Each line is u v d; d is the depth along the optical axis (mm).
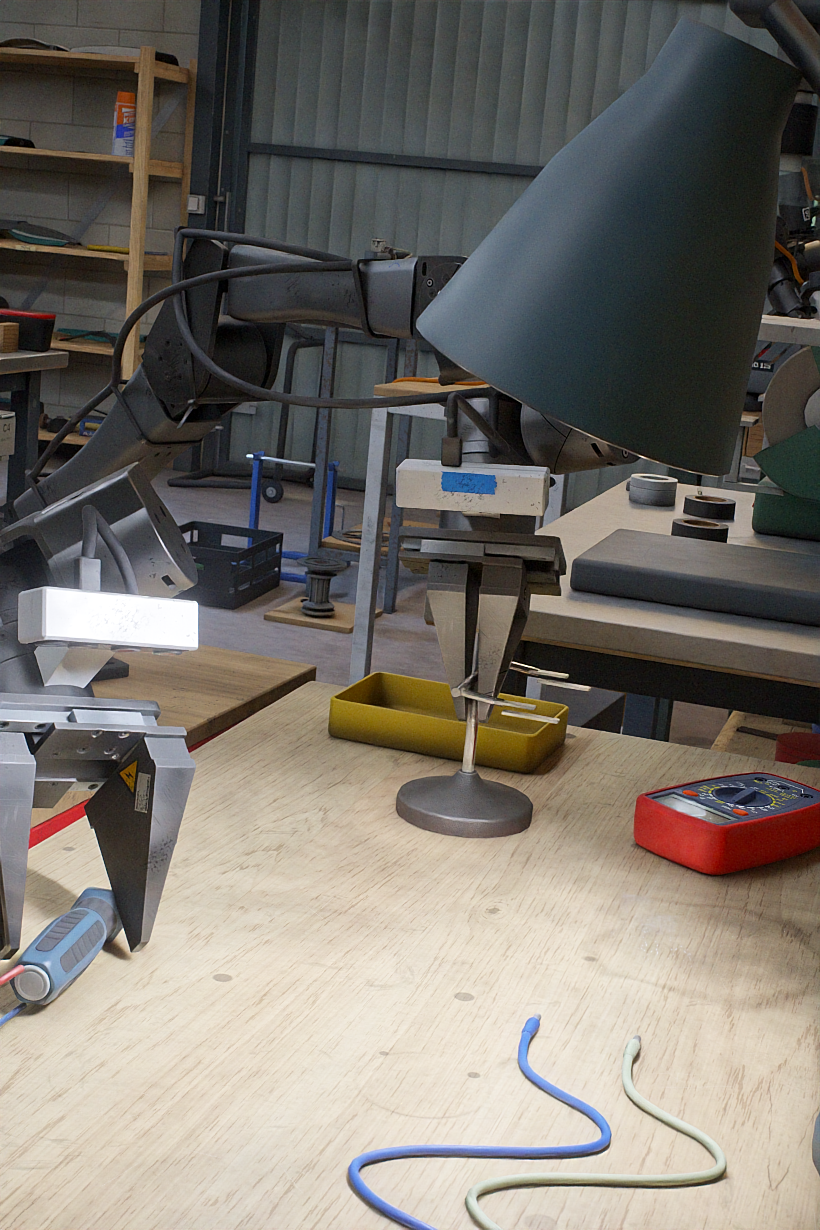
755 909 1060
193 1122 758
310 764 1257
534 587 1159
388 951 952
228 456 7725
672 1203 729
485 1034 865
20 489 3261
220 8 7235
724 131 693
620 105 712
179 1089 785
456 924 997
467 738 1165
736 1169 761
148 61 6941
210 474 7573
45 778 918
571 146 720
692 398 703
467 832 1135
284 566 5866
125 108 7113
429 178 7249
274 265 1186
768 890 1094
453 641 1126
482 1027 873
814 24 1516
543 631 1495
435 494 1071
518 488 1060
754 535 1982
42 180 7715
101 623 864
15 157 7735
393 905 1016
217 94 7330
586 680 1532
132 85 7509
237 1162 730
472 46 7098
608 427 692
